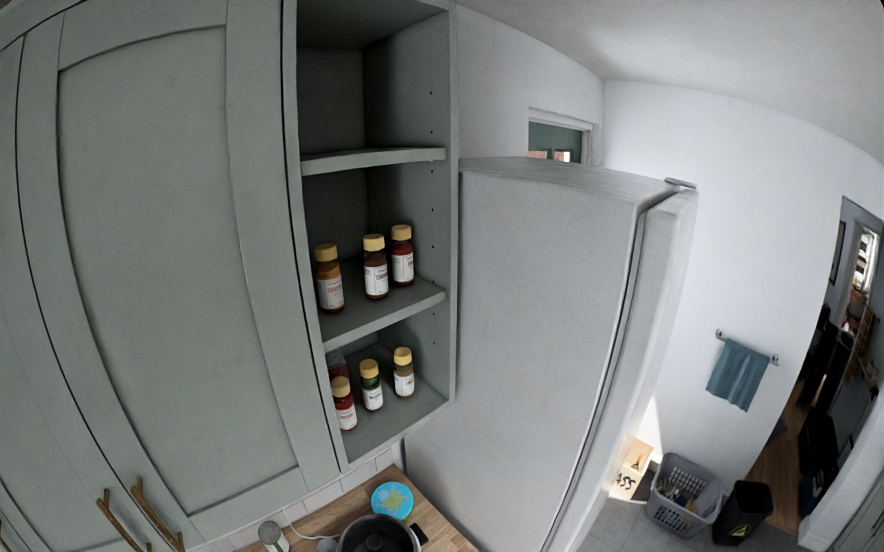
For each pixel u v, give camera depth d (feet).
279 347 1.346
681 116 4.294
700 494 4.738
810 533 1.924
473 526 2.833
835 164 1.833
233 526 1.319
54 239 0.553
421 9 1.434
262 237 1.183
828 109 1.292
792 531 2.588
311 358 1.474
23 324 0.455
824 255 2.395
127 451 0.871
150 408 0.969
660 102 4.538
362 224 2.590
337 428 1.682
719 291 4.434
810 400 5.139
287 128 1.131
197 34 0.780
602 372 1.474
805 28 0.637
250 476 1.382
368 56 2.105
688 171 4.491
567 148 5.440
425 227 2.066
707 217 4.389
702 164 4.228
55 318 0.589
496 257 1.874
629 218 1.211
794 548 2.183
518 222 1.692
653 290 1.187
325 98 2.085
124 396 0.874
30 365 0.484
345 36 1.781
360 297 1.977
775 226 3.255
